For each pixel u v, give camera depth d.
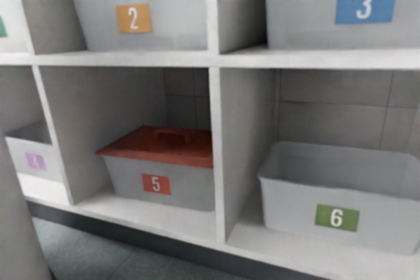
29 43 0.569
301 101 0.872
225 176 0.520
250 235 0.587
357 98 0.811
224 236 0.556
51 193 0.772
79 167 0.710
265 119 0.799
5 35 0.686
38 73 0.589
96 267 0.675
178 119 1.063
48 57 0.563
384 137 0.821
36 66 0.584
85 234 0.788
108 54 0.539
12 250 0.453
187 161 0.621
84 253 0.720
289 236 0.580
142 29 0.546
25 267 0.482
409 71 0.743
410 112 0.774
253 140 0.693
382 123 0.810
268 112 0.829
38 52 0.582
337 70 0.805
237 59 0.423
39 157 0.806
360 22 0.411
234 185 0.580
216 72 0.443
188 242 0.656
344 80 0.807
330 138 0.879
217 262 0.644
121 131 0.841
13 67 0.905
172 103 1.048
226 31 0.451
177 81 1.008
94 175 0.759
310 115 0.877
